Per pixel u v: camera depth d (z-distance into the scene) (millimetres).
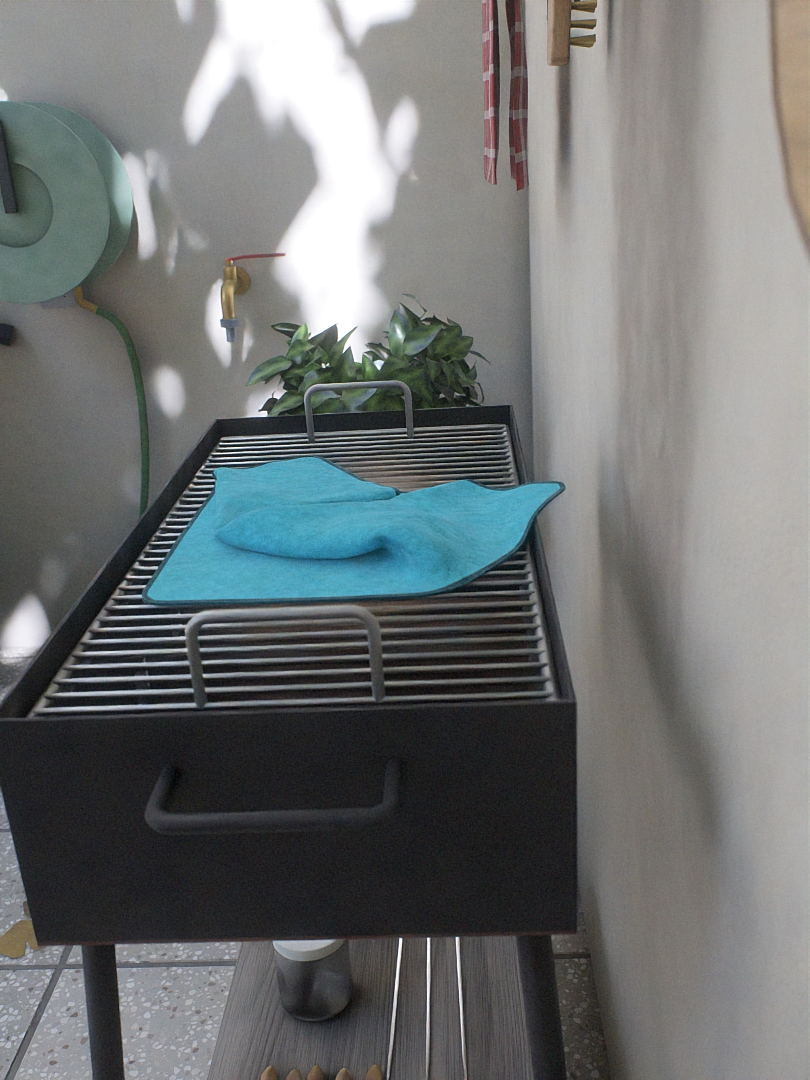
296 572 760
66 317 2065
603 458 1061
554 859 585
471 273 2009
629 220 843
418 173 1947
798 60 312
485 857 586
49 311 2062
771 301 472
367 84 1895
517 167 1226
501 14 1847
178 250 2012
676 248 669
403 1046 1007
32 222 1833
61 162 1786
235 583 748
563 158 1318
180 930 612
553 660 643
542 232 1678
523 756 562
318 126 1924
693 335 631
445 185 1953
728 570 570
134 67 1898
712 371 588
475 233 1983
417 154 1935
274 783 573
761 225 482
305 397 1068
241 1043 1022
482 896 596
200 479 1000
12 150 1782
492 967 1094
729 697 580
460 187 1954
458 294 2024
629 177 835
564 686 586
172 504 936
